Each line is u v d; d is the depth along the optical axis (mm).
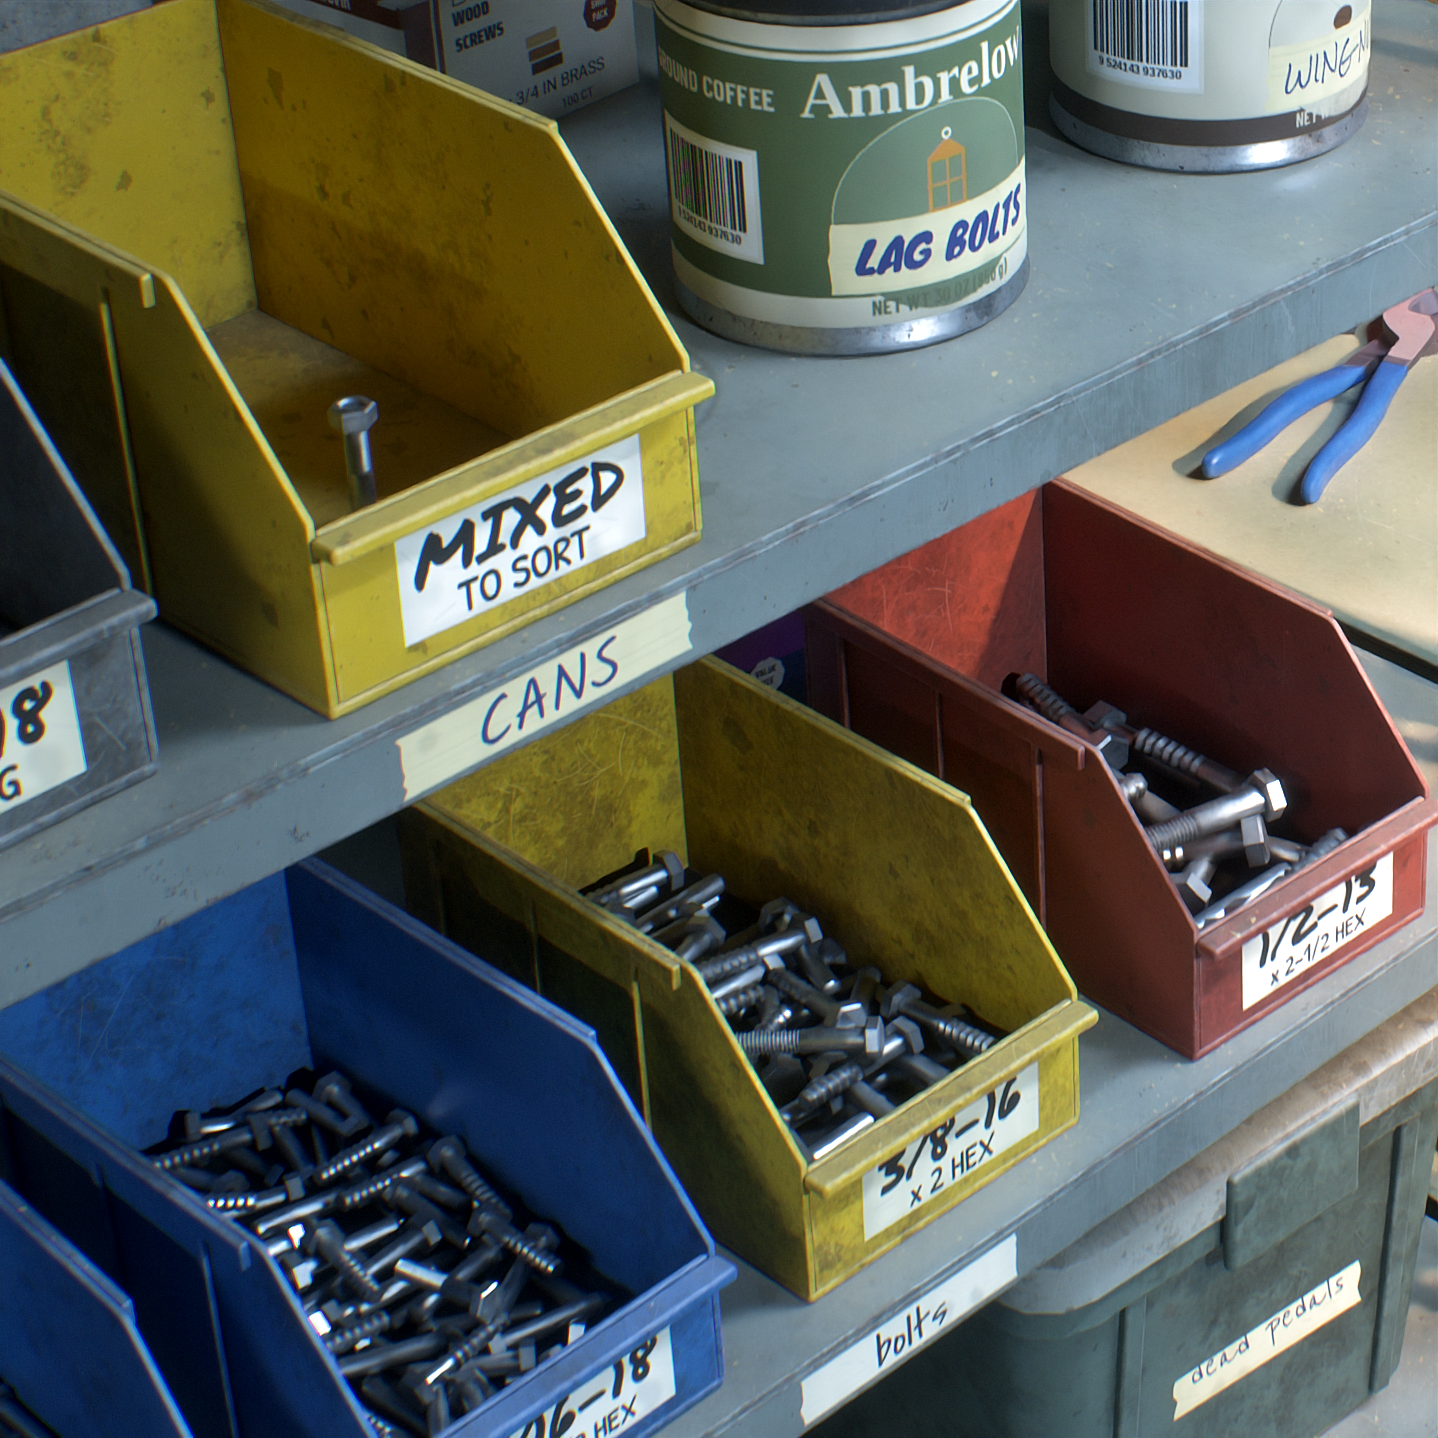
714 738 1486
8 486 1004
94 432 1071
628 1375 1235
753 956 1445
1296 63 1373
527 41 1396
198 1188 1327
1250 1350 1614
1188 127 1375
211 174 1226
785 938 1455
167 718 1039
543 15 1399
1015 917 1385
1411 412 1936
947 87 1214
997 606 1620
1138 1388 1550
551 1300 1292
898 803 1412
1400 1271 1681
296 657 1038
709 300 1254
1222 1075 1439
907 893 1430
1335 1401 1696
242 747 1027
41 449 984
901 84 1203
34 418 984
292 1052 1386
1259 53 1364
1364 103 1429
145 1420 1144
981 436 1200
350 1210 1333
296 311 1243
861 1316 1313
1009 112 1249
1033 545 1624
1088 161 1394
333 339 1233
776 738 1454
